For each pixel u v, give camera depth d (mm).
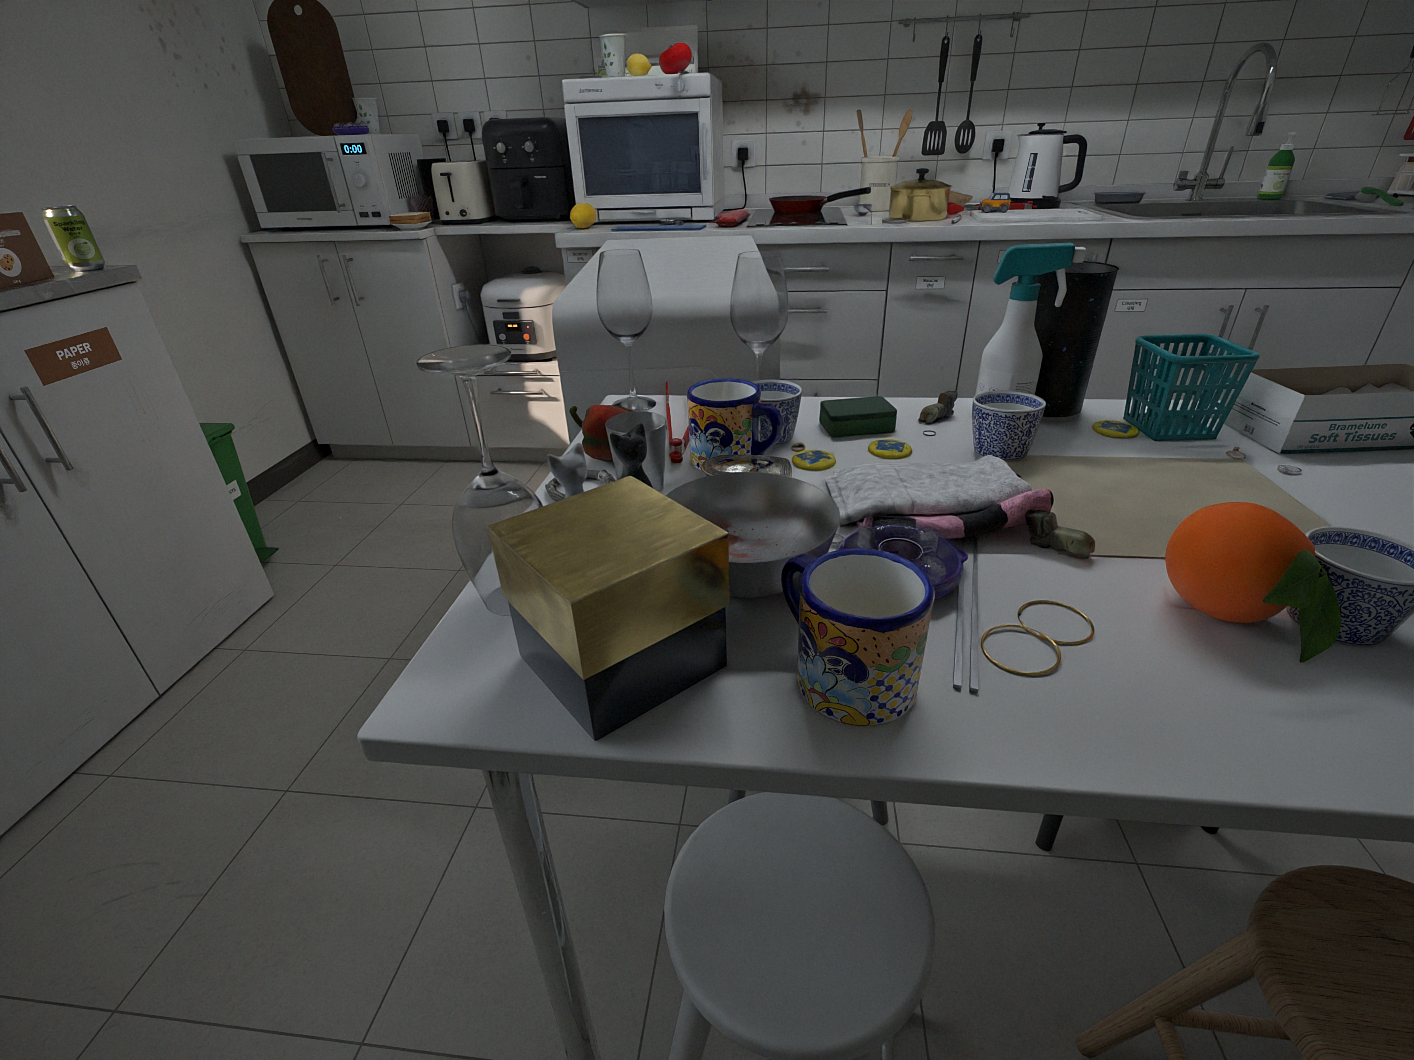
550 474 868
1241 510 538
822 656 470
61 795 1372
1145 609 591
